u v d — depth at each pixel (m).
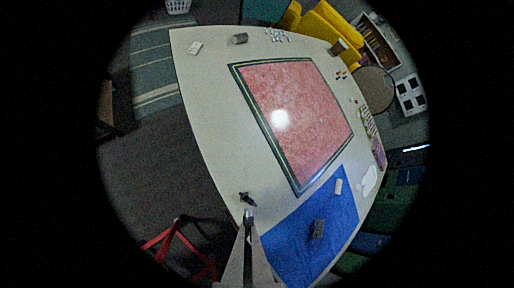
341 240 0.304
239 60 0.322
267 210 0.247
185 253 0.616
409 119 1.507
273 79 0.345
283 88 0.351
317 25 0.999
